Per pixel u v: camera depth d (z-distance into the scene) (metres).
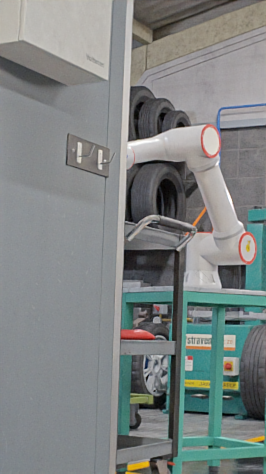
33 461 2.131
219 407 3.643
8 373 2.059
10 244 2.079
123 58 2.541
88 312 2.358
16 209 2.102
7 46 1.985
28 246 2.139
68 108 2.297
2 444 2.031
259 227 7.014
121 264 2.505
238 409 6.166
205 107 7.587
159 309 7.170
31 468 2.123
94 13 2.191
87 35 2.162
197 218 7.113
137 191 7.037
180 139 3.192
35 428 2.143
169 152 3.230
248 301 3.317
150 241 2.897
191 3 7.600
